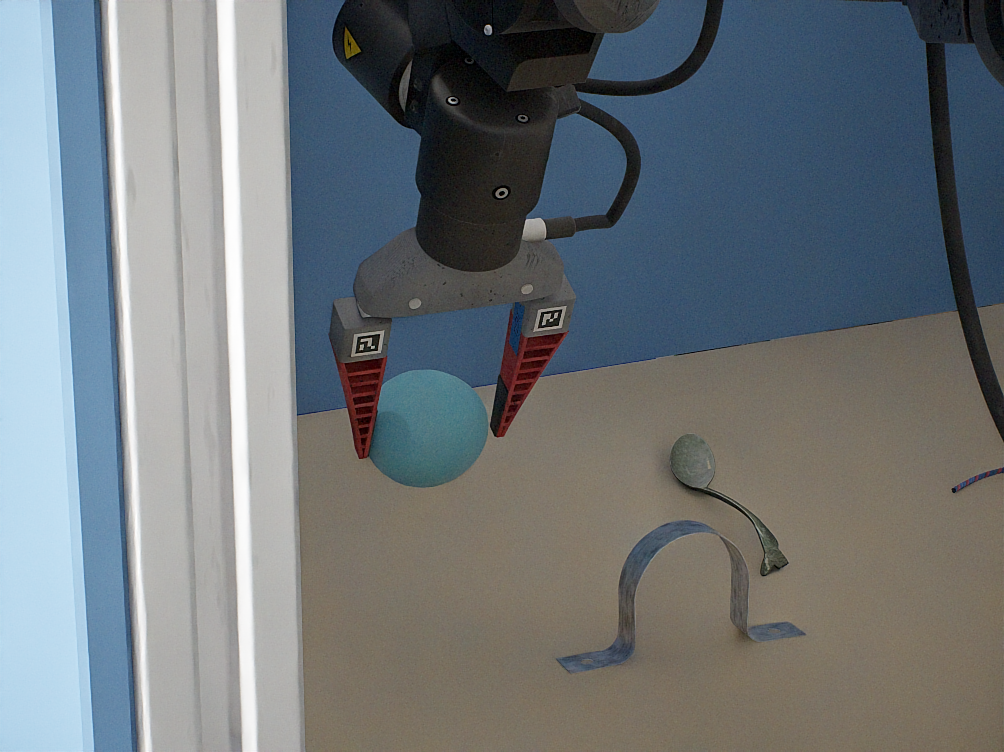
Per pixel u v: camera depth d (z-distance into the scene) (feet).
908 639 3.433
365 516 4.006
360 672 3.295
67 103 0.645
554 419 4.631
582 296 4.977
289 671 0.738
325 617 3.514
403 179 4.646
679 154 5.020
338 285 4.628
